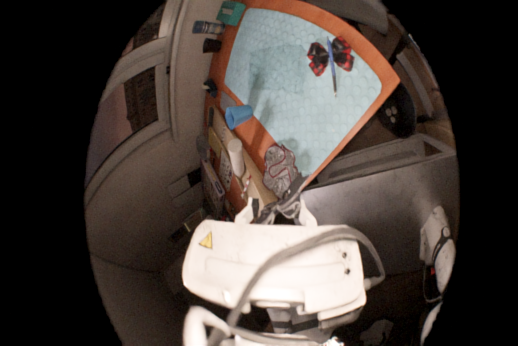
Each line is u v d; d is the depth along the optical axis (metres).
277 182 0.441
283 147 0.354
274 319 0.284
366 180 0.305
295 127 0.326
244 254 0.102
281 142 0.381
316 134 0.293
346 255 0.093
